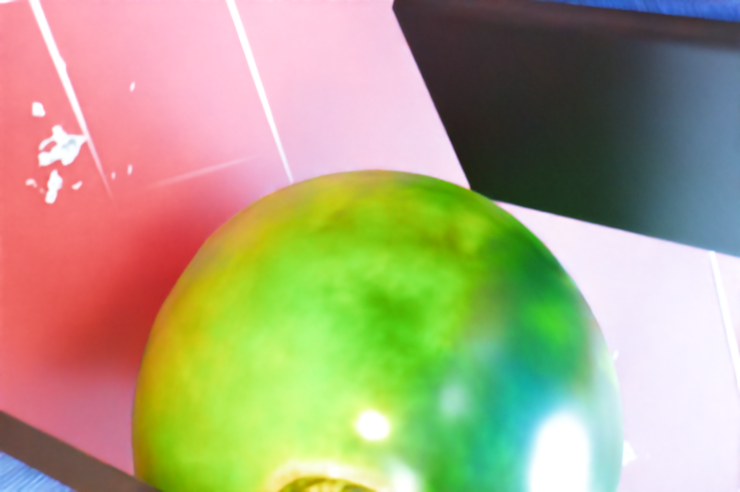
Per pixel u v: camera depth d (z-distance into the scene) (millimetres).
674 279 152
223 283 81
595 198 103
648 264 149
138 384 86
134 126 116
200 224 121
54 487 75
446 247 80
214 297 81
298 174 125
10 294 113
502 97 105
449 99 109
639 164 99
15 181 111
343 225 82
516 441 75
